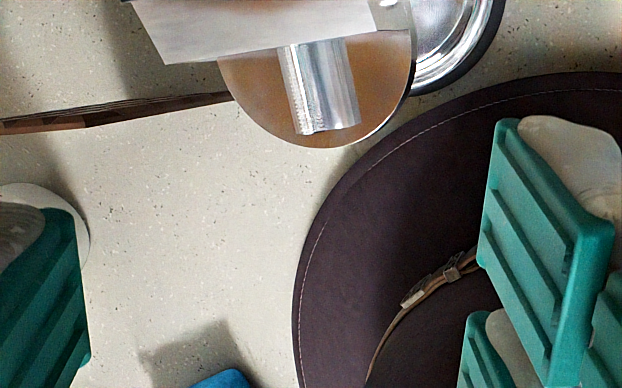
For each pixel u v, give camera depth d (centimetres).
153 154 43.9
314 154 42.6
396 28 27.5
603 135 8.4
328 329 42.5
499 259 8.4
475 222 37.5
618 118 37.2
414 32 29.5
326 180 43.0
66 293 7.7
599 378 6.0
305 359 44.9
